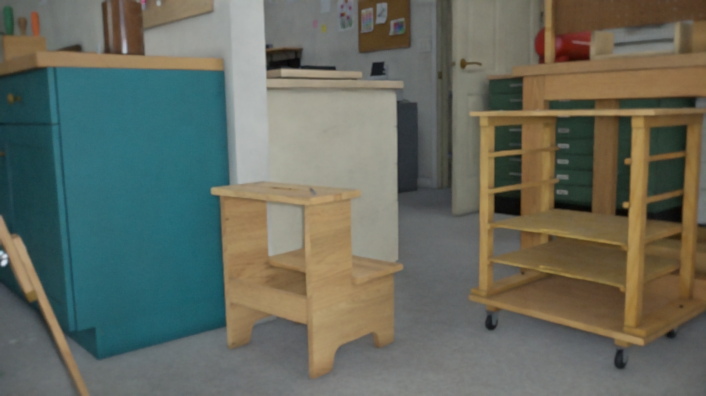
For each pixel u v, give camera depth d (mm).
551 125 2129
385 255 2559
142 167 1841
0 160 2151
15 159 2027
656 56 1941
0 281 2685
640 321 1639
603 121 2657
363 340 1926
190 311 1986
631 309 1627
